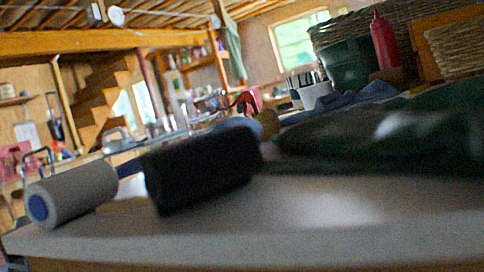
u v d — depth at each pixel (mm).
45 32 3535
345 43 904
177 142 273
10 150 2981
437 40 455
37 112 3316
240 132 282
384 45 827
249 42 6210
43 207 335
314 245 181
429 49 690
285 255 191
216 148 268
